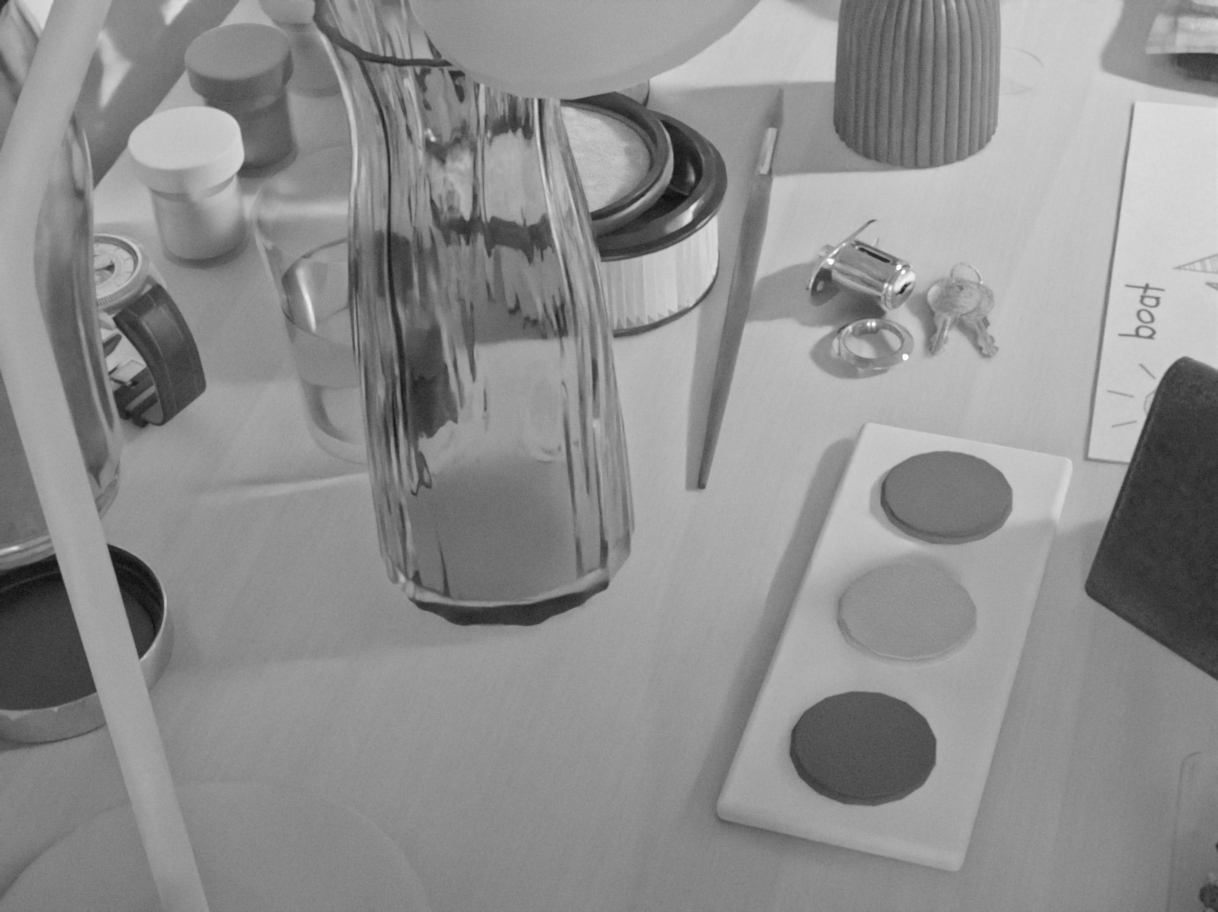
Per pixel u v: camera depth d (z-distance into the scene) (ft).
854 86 2.878
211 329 2.741
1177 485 2.231
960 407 2.569
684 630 2.340
